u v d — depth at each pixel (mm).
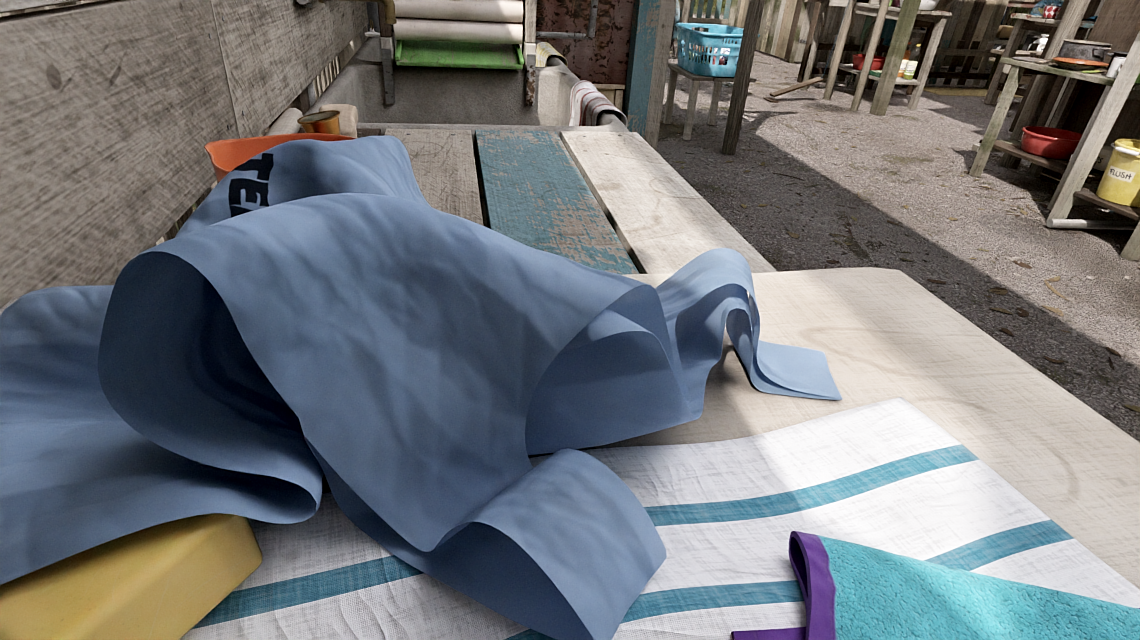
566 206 749
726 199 3065
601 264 615
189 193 634
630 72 2285
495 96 1581
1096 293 2369
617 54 2315
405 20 1483
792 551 210
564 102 1551
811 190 3266
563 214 725
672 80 4220
